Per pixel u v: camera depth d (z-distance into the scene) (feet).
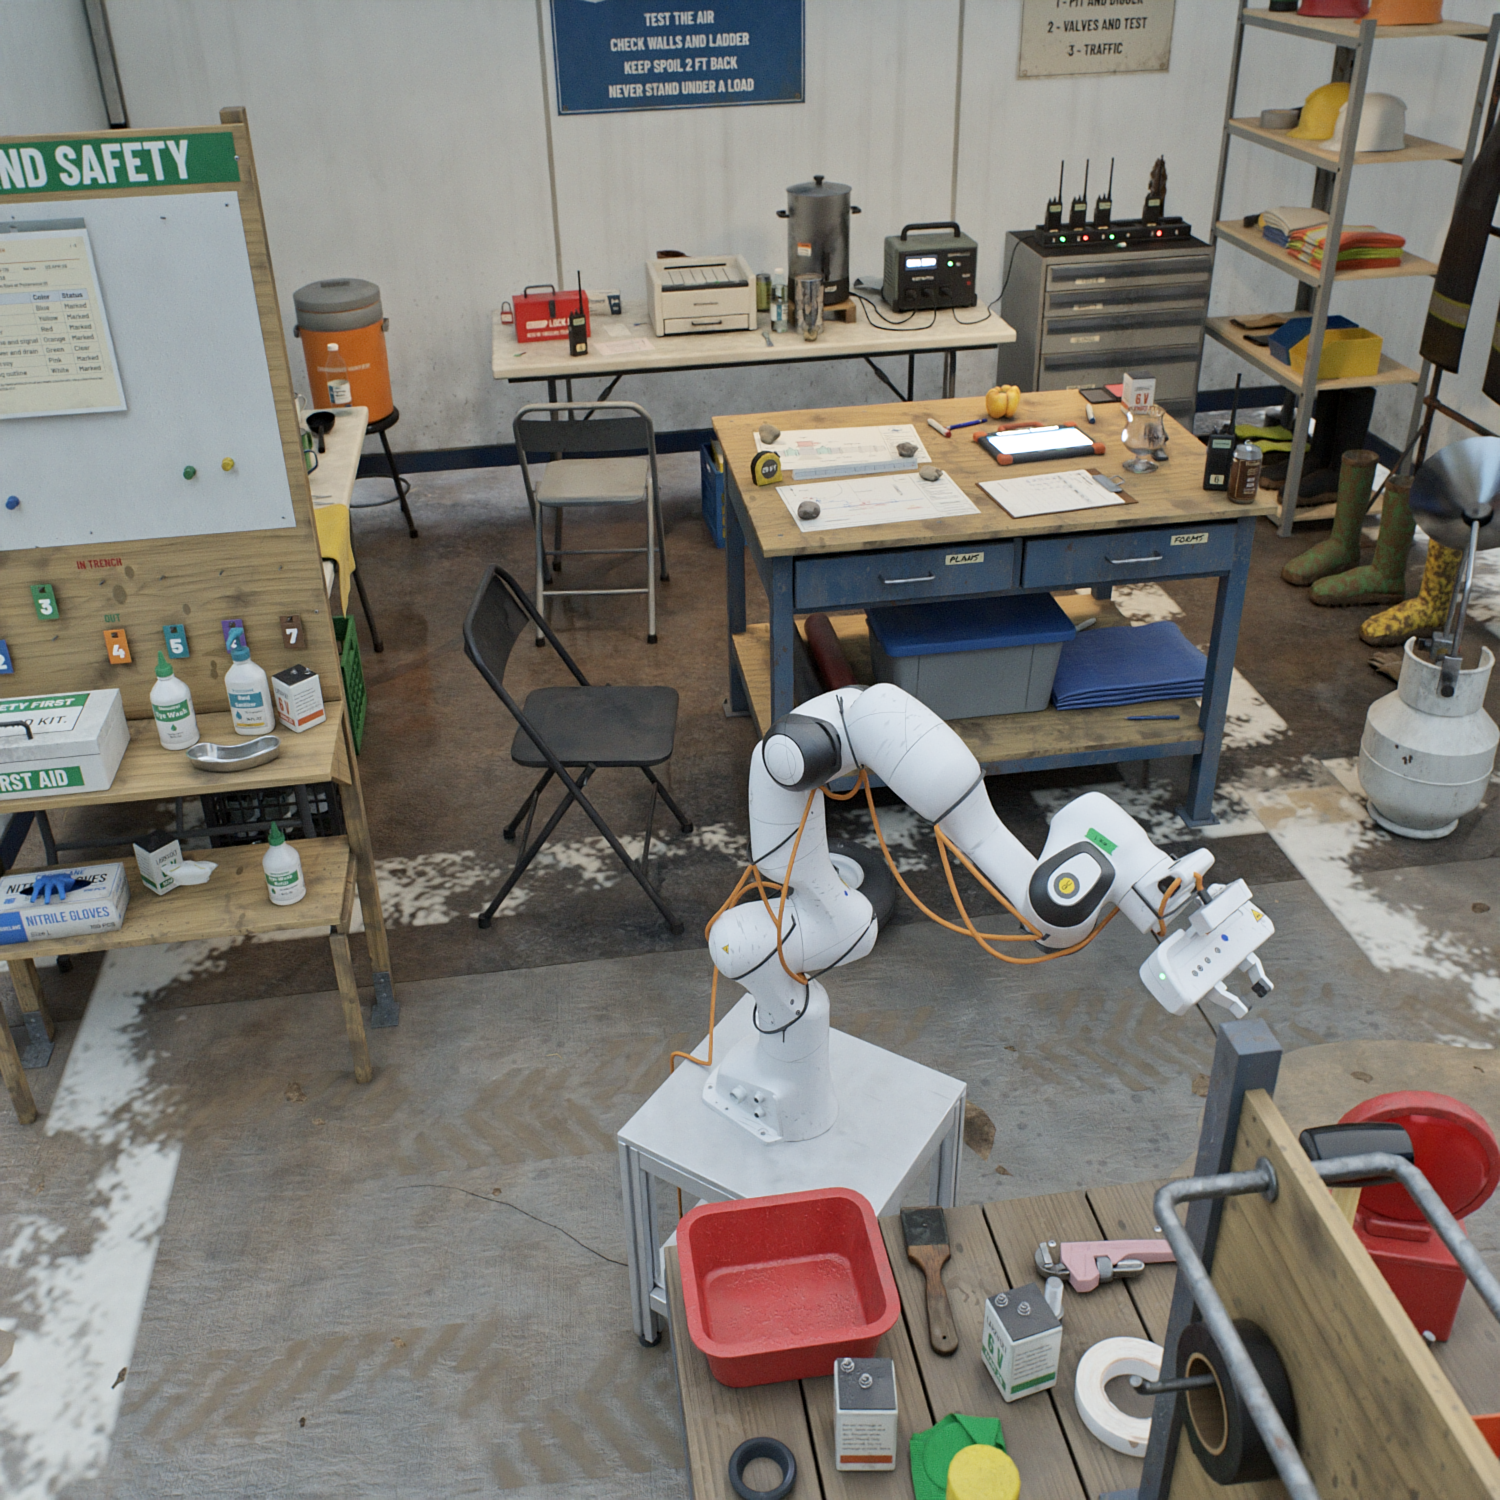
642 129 17.802
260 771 9.011
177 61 16.762
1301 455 17.354
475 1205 9.350
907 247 17.267
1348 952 11.214
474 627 11.032
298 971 11.374
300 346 18.429
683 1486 7.705
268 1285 8.869
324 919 9.625
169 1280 8.921
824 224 16.734
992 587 11.321
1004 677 12.451
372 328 17.299
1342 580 16.154
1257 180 19.151
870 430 12.918
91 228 8.163
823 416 13.279
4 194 8.024
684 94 17.654
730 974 7.112
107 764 8.874
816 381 19.591
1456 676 11.683
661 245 18.469
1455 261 15.844
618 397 19.302
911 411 13.328
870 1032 10.609
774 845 6.927
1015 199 18.828
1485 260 16.285
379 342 17.470
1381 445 18.615
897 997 10.922
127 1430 8.072
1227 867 12.179
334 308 16.931
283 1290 8.835
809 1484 5.339
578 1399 8.151
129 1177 9.628
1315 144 16.636
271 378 8.688
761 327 17.258
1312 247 16.783
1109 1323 5.881
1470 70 16.228
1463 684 11.744
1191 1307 4.595
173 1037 10.773
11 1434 8.071
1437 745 11.887
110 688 9.464
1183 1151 9.567
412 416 19.049
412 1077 10.349
